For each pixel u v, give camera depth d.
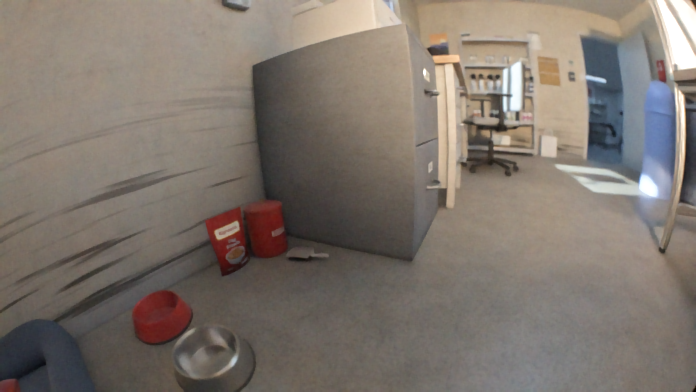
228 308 0.572
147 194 0.581
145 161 0.566
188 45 0.610
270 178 0.969
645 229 0.559
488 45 2.870
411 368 0.382
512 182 1.560
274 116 0.870
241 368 0.360
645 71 1.059
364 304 0.583
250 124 0.912
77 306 0.344
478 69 3.086
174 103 0.621
